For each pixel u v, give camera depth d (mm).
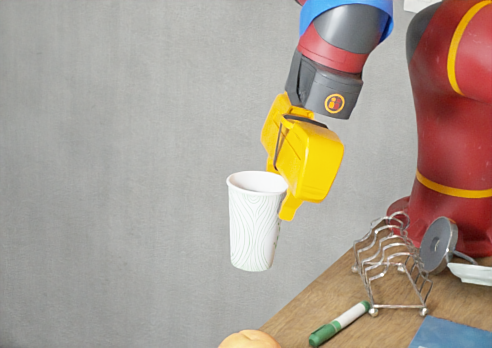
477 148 1617
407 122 2098
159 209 2467
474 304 1515
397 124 2109
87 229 2596
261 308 2413
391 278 1568
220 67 2268
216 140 2331
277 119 1425
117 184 2505
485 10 1470
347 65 1307
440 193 1653
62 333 2751
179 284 2508
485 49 1440
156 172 2438
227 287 2441
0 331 2868
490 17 1456
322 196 1300
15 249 2740
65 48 2456
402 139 2114
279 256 2345
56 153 2569
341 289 1529
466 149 1618
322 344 1396
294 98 1325
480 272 1505
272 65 2205
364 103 2130
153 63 2349
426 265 1580
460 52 1466
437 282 1566
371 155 2159
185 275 2490
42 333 2789
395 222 1713
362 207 2206
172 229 2467
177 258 2486
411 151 2113
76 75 2465
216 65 2271
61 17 2434
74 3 2404
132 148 2450
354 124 2156
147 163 2443
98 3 2371
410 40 1554
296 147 1337
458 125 1607
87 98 2470
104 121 2466
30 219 2680
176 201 2436
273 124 1428
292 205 1351
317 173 1289
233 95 2274
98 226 2575
